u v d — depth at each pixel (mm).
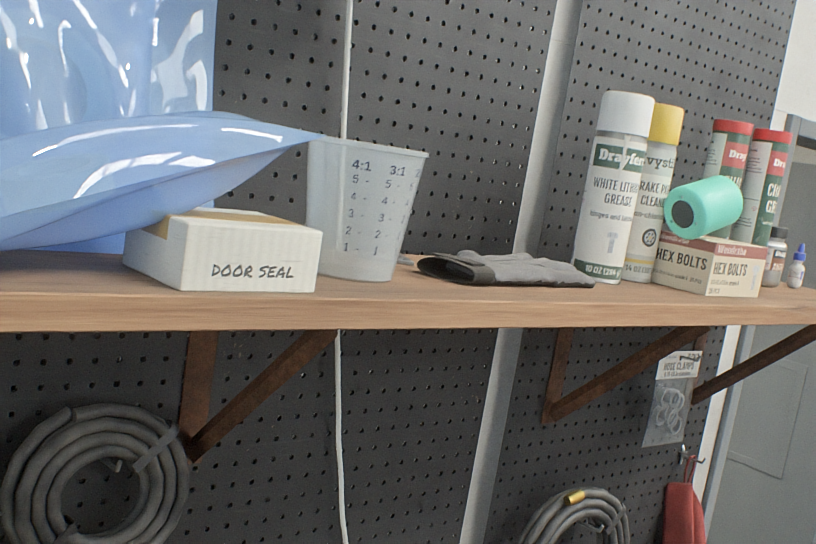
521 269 950
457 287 880
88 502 921
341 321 725
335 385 1094
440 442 1233
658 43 1344
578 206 1308
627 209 1099
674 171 1440
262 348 1016
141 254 686
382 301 748
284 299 685
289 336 1035
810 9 1644
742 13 1468
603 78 1282
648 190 1165
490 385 1309
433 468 1236
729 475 2718
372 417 1144
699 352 1513
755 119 1559
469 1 1096
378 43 1025
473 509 1346
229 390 1000
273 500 1073
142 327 616
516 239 1276
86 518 923
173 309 628
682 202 1147
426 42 1068
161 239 662
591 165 1110
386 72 1041
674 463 1638
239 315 663
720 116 1489
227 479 1024
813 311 1251
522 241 1285
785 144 1316
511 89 1172
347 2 965
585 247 1110
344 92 986
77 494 911
